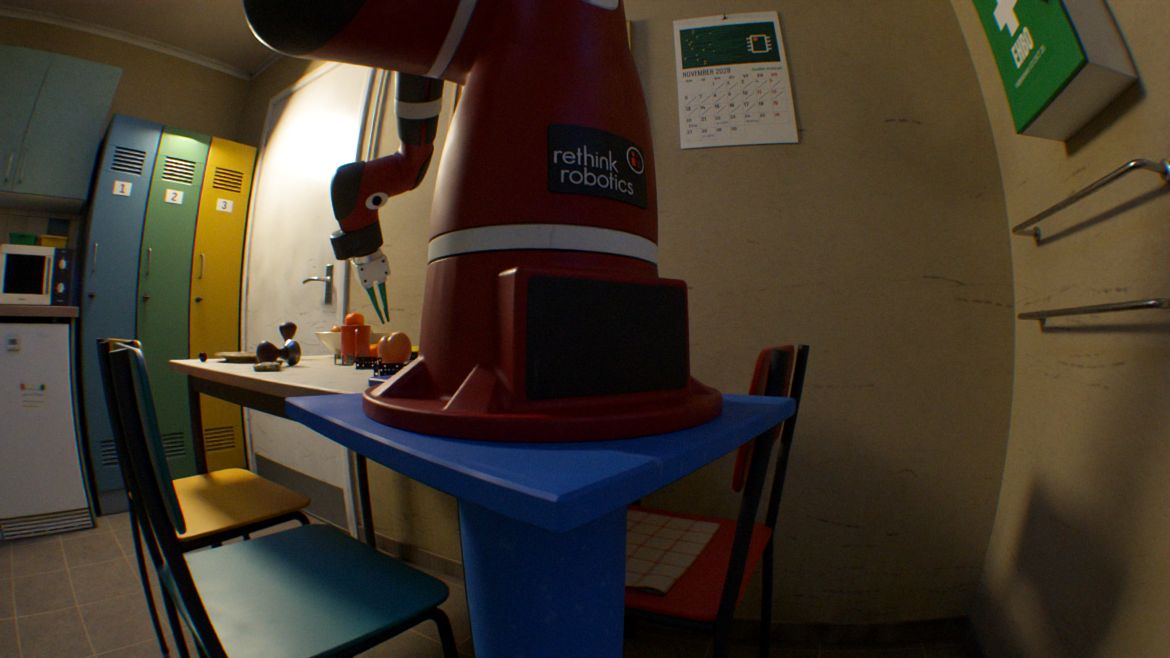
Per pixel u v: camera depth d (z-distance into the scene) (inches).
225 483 34.04
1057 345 25.06
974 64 33.18
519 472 5.64
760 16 42.27
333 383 25.53
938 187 36.42
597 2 9.67
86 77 35.58
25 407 28.53
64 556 27.16
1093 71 11.61
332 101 68.52
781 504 42.42
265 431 75.29
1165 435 10.57
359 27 10.13
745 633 42.77
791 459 42.20
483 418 7.27
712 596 23.59
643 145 10.29
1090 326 20.01
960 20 32.77
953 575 34.87
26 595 14.55
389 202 61.16
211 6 53.54
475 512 9.79
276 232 73.60
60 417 35.54
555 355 8.23
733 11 43.49
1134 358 14.48
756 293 43.59
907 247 37.97
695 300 45.78
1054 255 24.97
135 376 10.98
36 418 30.59
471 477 5.60
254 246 77.21
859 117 39.18
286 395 24.61
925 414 37.27
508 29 9.85
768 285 43.16
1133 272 14.36
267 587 19.62
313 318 67.92
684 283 9.94
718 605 22.54
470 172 9.02
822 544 40.68
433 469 6.10
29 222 35.48
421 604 21.66
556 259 8.74
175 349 63.01
